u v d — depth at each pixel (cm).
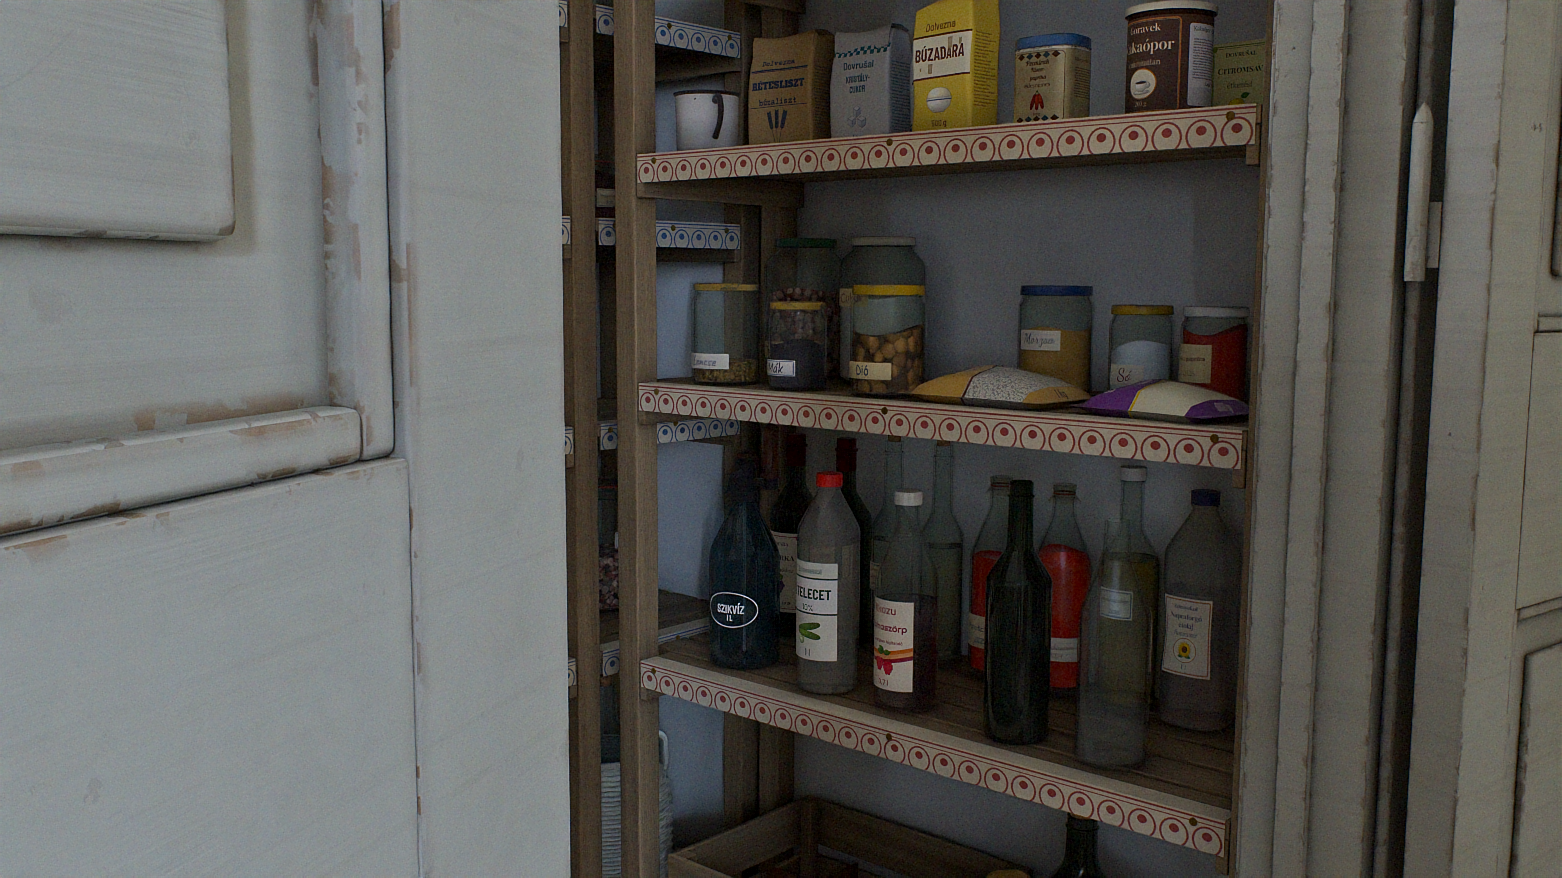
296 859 26.5
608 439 189.0
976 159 144.7
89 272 22.6
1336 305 109.6
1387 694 111.6
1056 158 161.2
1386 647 111.4
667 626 205.4
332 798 27.5
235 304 25.9
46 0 20.7
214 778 24.2
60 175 21.1
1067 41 142.2
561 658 37.1
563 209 182.3
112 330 23.1
